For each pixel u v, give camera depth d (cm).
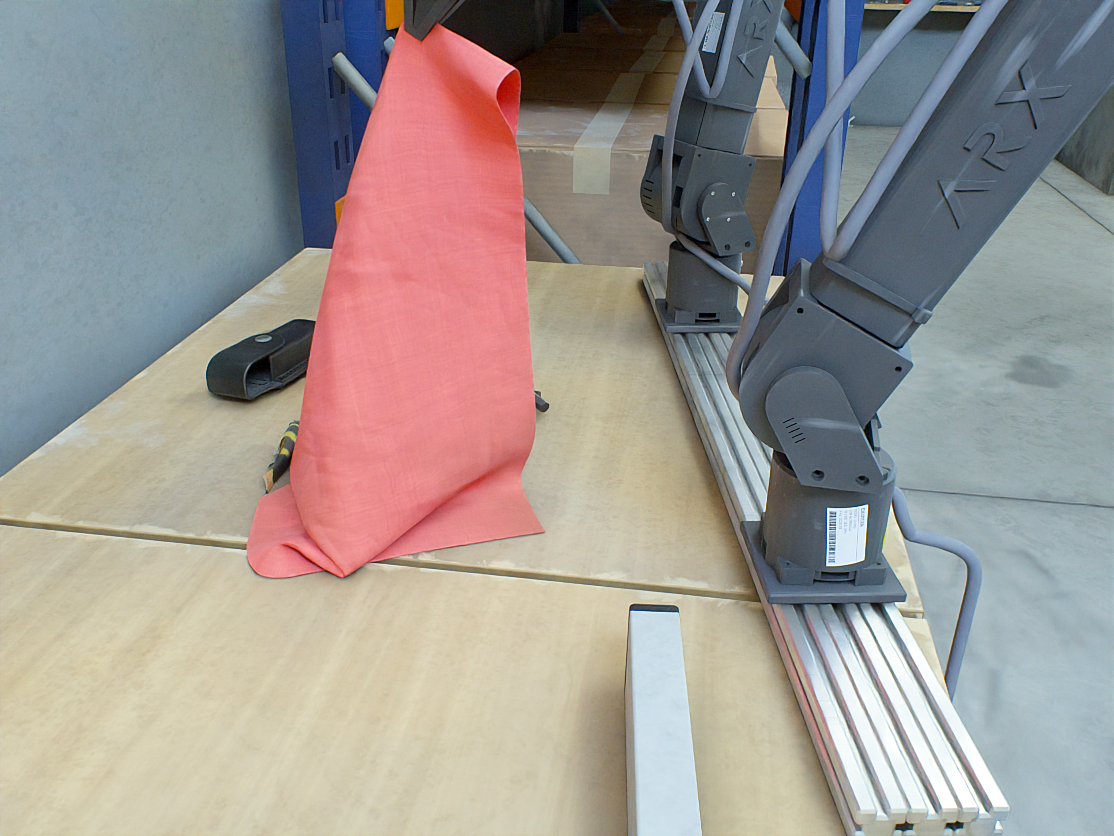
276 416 72.4
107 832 39.1
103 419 71.5
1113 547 149.9
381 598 52.9
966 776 40.1
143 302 85.7
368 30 117.0
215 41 94.5
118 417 71.8
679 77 67.8
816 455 45.6
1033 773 109.1
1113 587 140.6
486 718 45.0
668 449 68.7
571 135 135.7
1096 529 154.4
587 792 41.2
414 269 52.5
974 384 203.8
